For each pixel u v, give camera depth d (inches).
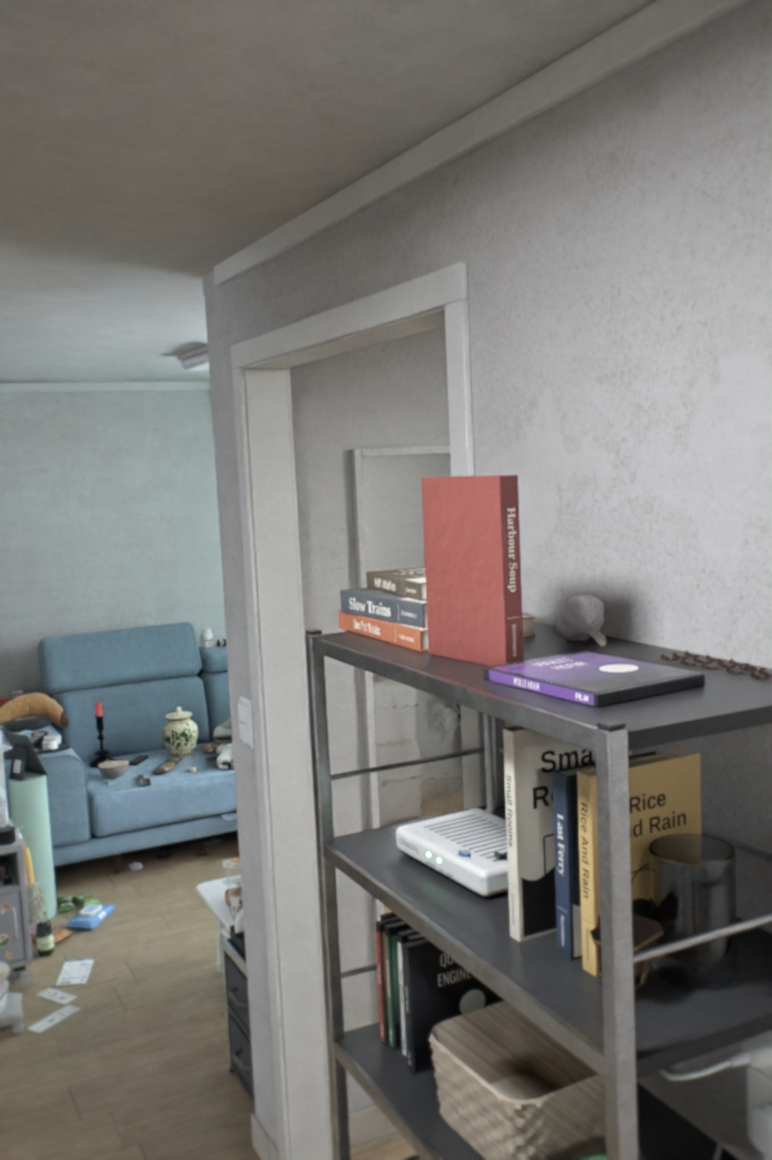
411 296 67.80
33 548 220.35
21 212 77.46
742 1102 48.09
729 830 47.26
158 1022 143.59
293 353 87.40
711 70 44.28
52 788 184.40
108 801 189.41
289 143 63.82
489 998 57.02
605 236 51.19
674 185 46.77
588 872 41.43
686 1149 48.53
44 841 177.20
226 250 94.24
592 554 54.27
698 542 47.39
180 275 105.29
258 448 99.33
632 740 34.77
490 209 59.78
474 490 46.16
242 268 94.28
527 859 44.78
